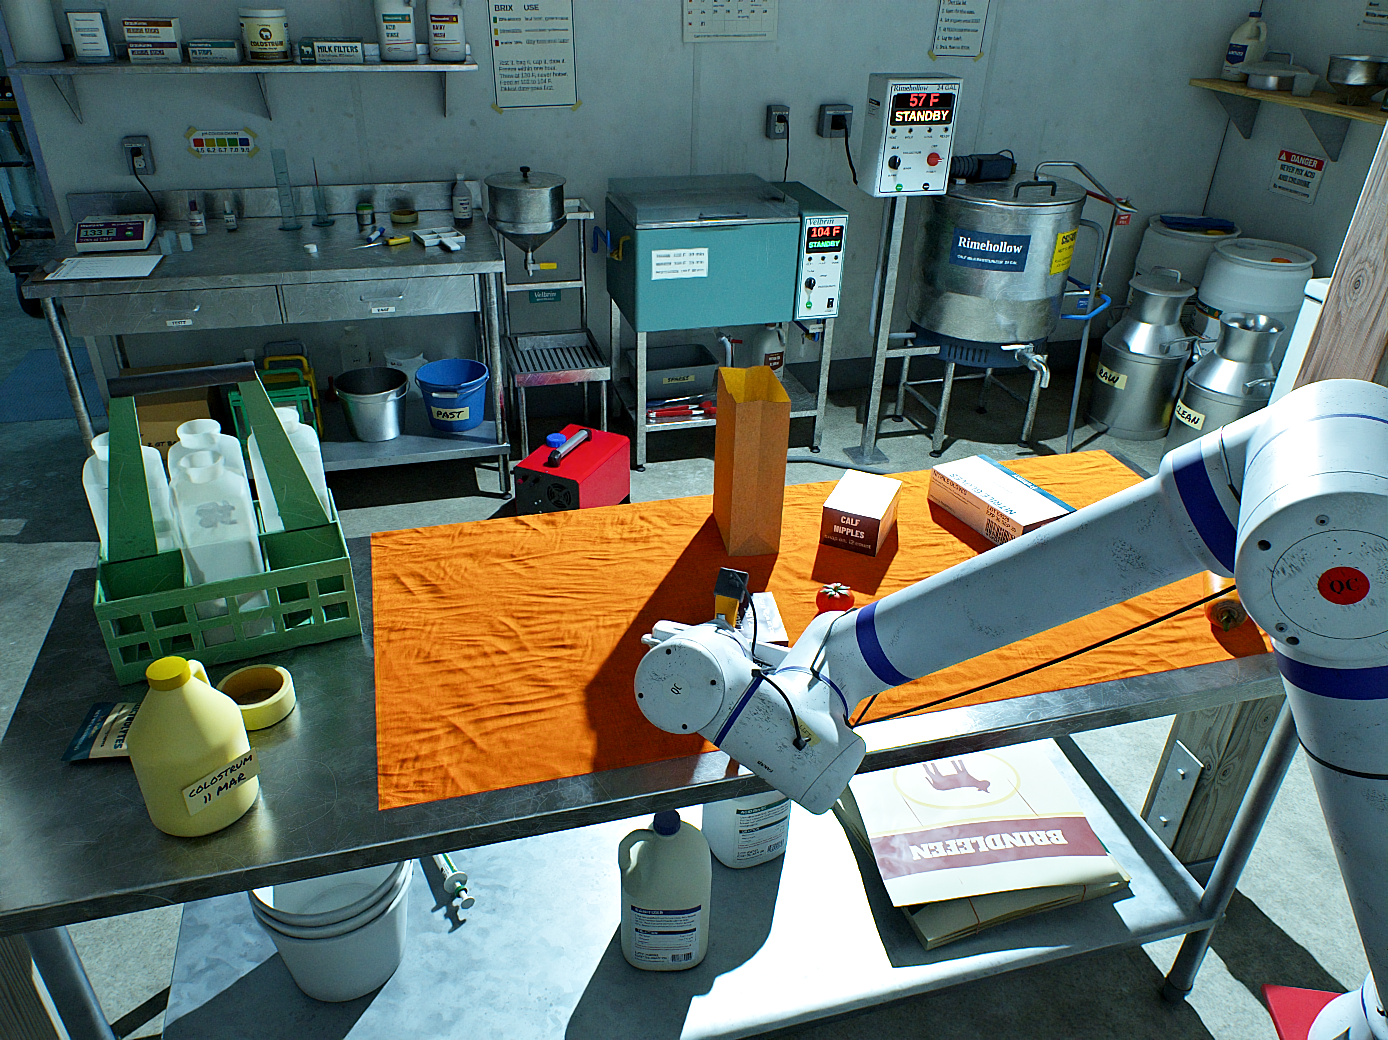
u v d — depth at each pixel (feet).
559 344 12.594
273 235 11.150
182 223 11.479
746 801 6.082
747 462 5.352
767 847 6.359
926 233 12.351
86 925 6.917
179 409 10.972
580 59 11.940
